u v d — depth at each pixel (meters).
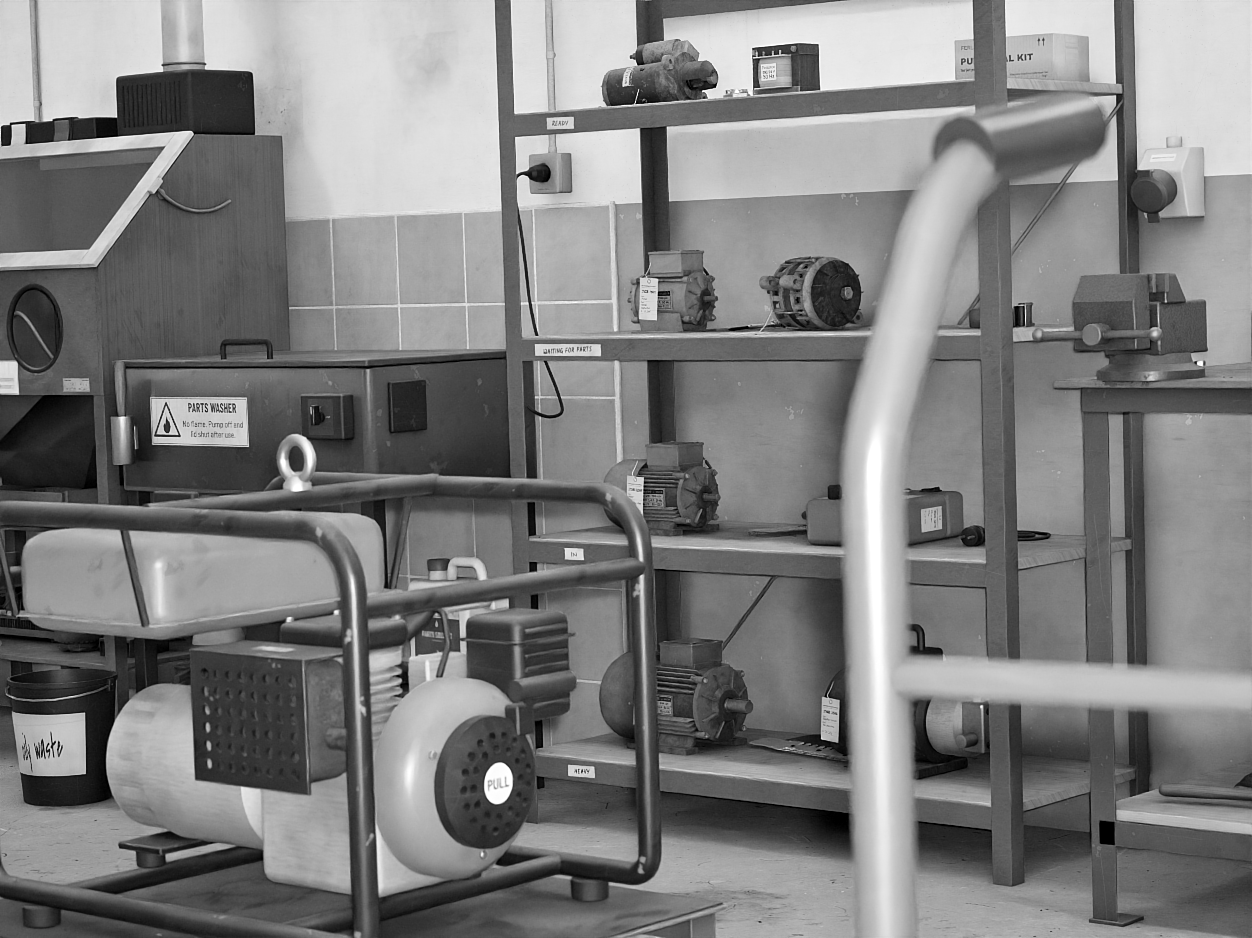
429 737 2.894
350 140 6.686
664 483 5.755
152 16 7.091
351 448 5.826
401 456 5.856
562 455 6.331
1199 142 5.293
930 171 1.208
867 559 1.166
